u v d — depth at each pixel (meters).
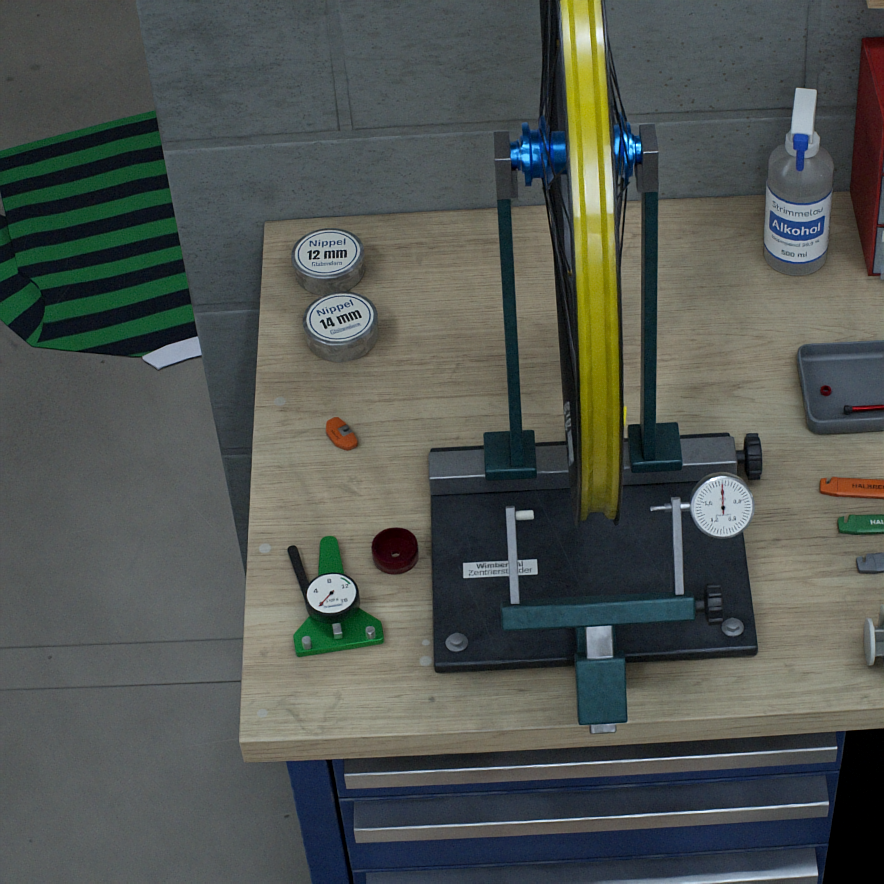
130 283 3.726
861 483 2.202
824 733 2.110
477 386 2.326
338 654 2.108
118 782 3.075
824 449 2.241
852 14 2.312
